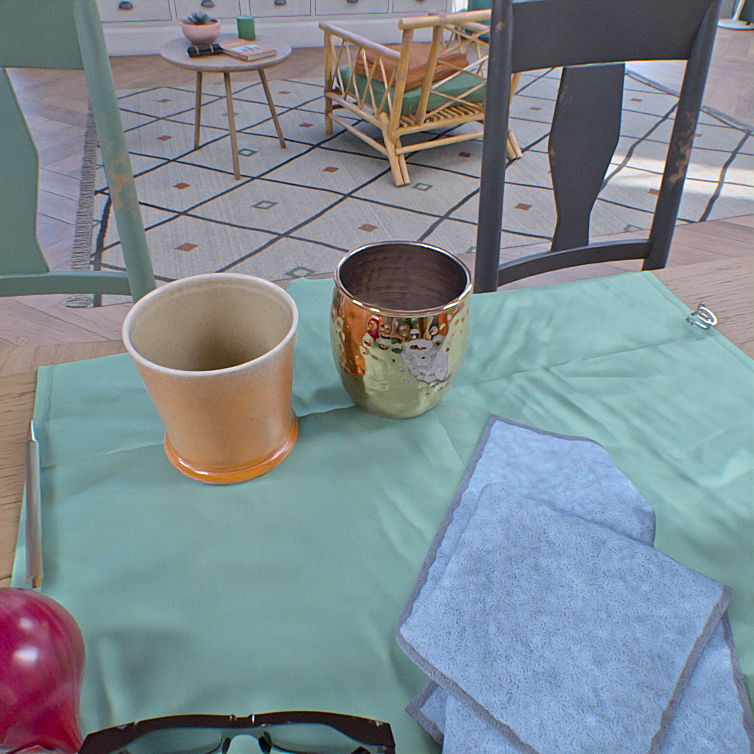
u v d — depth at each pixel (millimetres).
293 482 382
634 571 321
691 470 400
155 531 352
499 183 843
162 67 3639
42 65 752
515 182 2534
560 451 404
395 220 2247
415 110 2492
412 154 2728
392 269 434
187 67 2190
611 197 2453
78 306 1787
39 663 245
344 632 311
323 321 508
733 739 277
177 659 298
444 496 377
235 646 304
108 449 398
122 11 3684
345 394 444
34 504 354
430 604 303
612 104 885
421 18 2106
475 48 4205
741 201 2462
